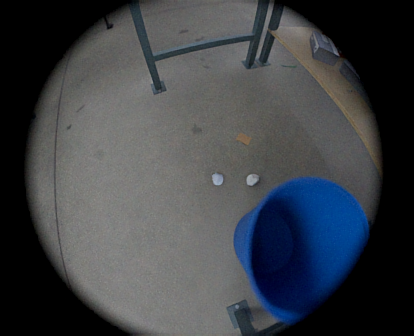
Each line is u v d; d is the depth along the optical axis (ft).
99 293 1.730
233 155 2.398
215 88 2.889
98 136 2.551
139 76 3.049
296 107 2.730
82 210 2.114
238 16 3.976
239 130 2.556
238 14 4.031
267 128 2.567
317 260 1.425
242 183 2.241
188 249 1.944
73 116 2.729
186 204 2.144
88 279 1.787
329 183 1.110
